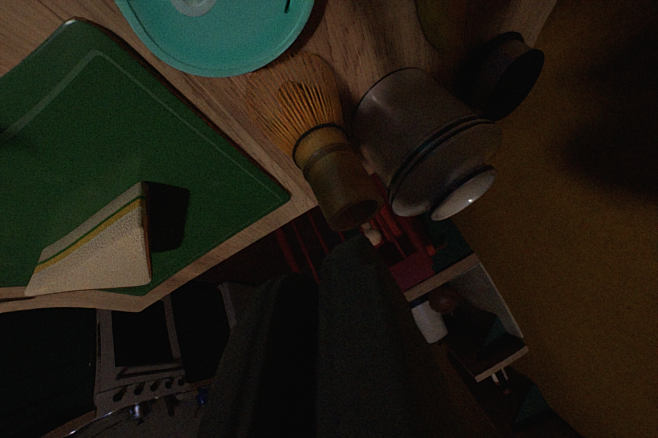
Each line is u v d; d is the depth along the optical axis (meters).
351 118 0.203
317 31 0.128
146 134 0.128
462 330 1.401
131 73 0.095
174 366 1.223
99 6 0.074
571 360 0.398
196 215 0.214
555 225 0.324
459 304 1.243
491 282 0.718
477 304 0.990
